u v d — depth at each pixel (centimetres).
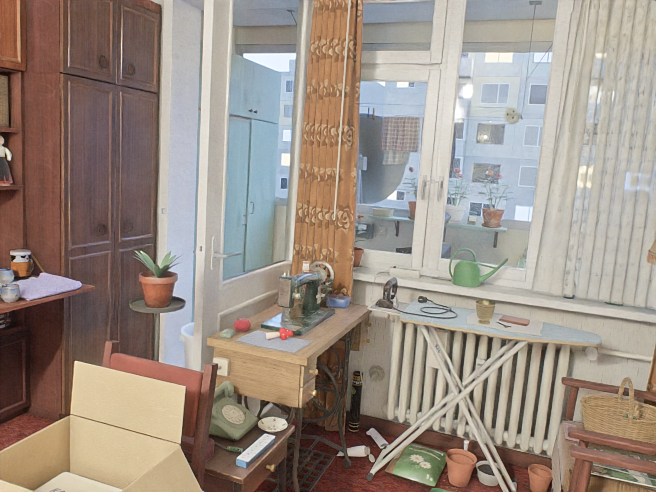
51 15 253.9
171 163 326.9
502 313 267.3
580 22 230.6
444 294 276.4
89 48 268.5
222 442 174.1
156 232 334.9
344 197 264.3
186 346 310.9
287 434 182.6
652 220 225.0
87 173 276.6
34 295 233.3
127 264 312.0
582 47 244.6
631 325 247.8
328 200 268.0
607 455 169.5
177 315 350.5
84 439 148.9
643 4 217.5
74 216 271.9
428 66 271.2
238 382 198.1
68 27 255.3
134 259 317.1
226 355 198.6
